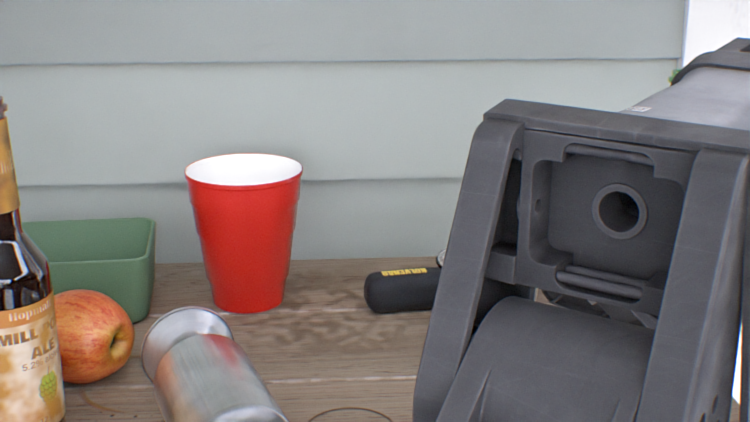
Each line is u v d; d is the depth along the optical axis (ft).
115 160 3.210
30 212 3.257
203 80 3.176
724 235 0.962
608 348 1.029
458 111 3.265
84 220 3.048
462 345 1.075
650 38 3.231
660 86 3.302
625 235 1.129
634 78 3.289
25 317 2.092
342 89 3.219
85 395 2.441
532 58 3.214
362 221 3.355
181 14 3.094
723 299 0.993
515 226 1.193
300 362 2.609
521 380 1.038
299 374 2.547
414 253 3.395
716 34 3.226
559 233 1.175
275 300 2.917
